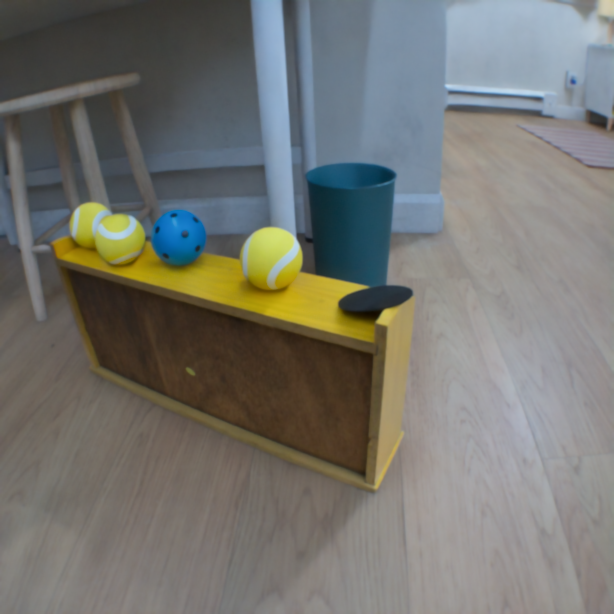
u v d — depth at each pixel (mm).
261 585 420
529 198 1356
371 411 452
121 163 1061
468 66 2787
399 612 384
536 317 797
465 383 664
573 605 355
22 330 856
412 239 1112
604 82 2441
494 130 2340
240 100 1025
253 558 448
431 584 406
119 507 505
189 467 560
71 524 480
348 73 969
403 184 1097
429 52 921
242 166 1114
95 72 1005
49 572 420
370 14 891
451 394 647
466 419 602
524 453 538
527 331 762
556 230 1135
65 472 549
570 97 2779
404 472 536
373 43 926
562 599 364
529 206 1294
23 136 1107
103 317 646
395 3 871
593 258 988
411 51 925
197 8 912
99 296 623
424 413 619
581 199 1352
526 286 893
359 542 458
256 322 485
